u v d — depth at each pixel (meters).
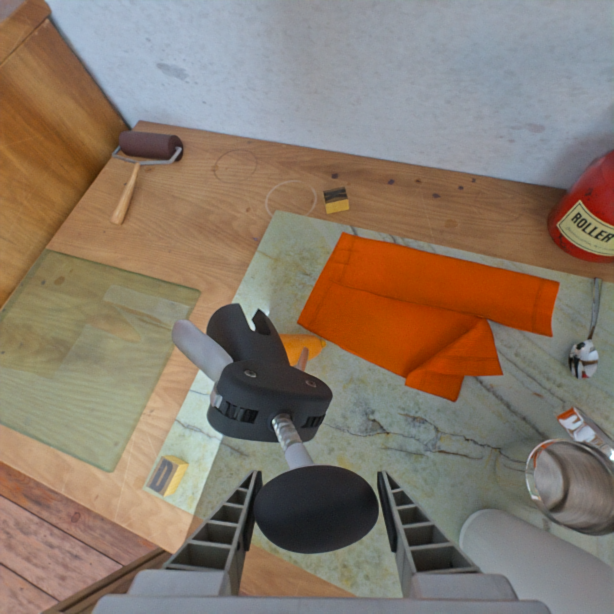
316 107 0.484
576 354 0.373
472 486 0.341
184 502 0.370
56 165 0.549
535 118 0.395
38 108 0.503
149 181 0.573
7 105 0.467
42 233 0.559
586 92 0.353
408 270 0.439
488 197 0.473
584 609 0.161
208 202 0.537
